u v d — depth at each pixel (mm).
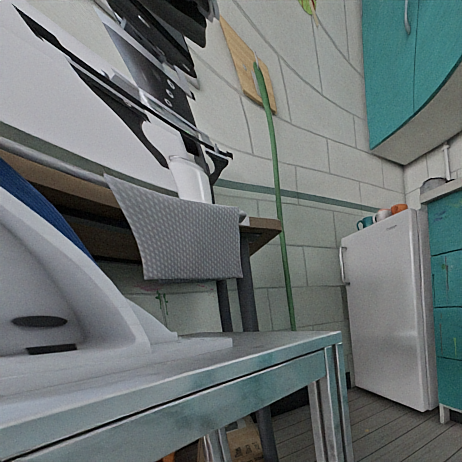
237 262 460
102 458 149
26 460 139
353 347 1322
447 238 813
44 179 394
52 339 246
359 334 1262
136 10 473
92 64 716
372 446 846
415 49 1109
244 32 1059
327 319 1308
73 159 802
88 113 702
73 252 231
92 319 241
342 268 1234
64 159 797
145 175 724
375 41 1275
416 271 939
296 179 1176
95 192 406
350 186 1377
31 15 700
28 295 243
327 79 1267
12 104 669
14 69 679
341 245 1352
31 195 369
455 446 800
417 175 1562
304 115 1187
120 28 528
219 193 969
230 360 208
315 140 1229
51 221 371
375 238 1069
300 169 1186
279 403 1151
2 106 665
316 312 1266
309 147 1210
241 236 579
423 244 960
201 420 184
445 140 1340
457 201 766
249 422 862
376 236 1063
